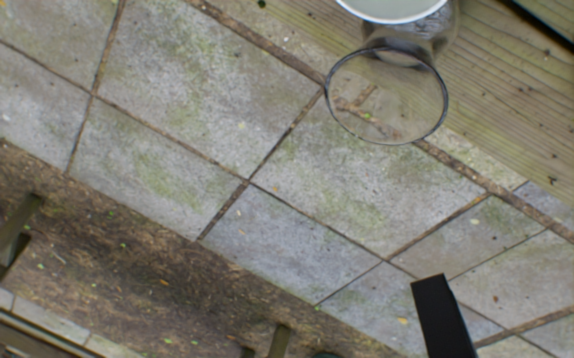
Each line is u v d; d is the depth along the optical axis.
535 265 1.673
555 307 1.794
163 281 2.447
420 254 1.793
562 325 1.853
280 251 2.011
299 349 2.565
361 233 1.801
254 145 1.641
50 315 3.148
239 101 1.529
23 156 2.042
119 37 1.485
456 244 1.707
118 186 2.001
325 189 1.694
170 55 1.479
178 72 1.516
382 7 0.259
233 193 1.848
